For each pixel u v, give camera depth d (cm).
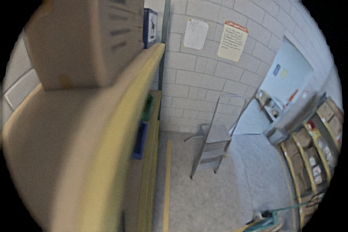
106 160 11.1
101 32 12.8
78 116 14.7
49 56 11.9
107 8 11.1
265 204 100.6
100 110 16.5
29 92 17.8
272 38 66.2
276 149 187.4
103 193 8.3
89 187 8.2
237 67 104.0
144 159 55.3
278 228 49.5
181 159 163.5
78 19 9.2
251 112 279.7
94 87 21.0
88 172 9.6
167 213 103.8
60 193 6.1
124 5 16.0
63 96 17.9
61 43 11.2
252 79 112.0
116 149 12.4
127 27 23.0
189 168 153.9
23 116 10.4
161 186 130.4
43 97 16.6
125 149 15.3
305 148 118.3
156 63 40.3
